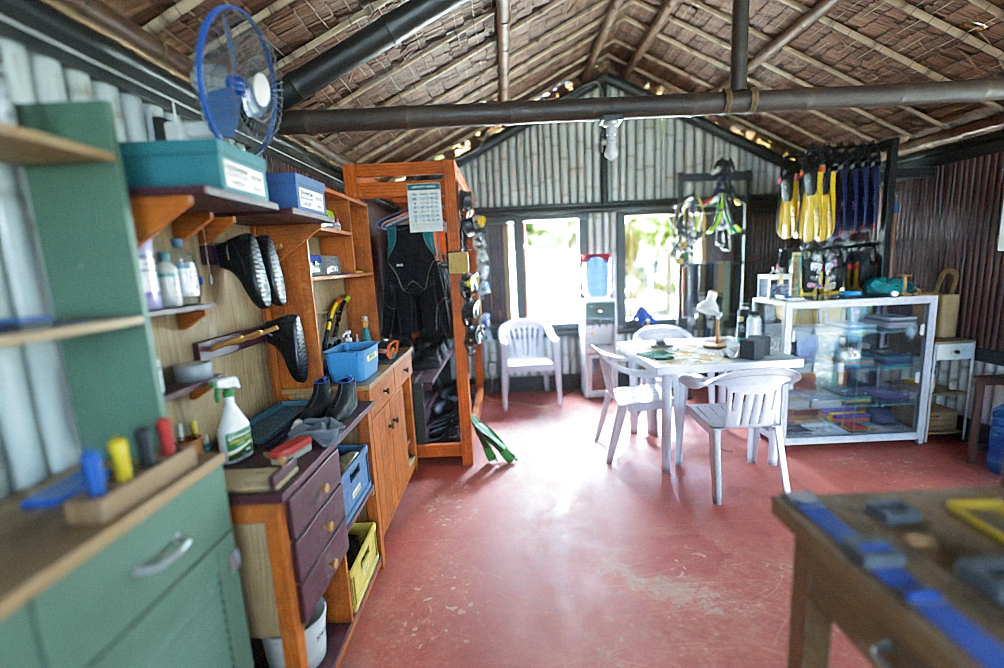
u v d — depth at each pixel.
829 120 3.874
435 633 1.787
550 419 4.126
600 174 4.682
